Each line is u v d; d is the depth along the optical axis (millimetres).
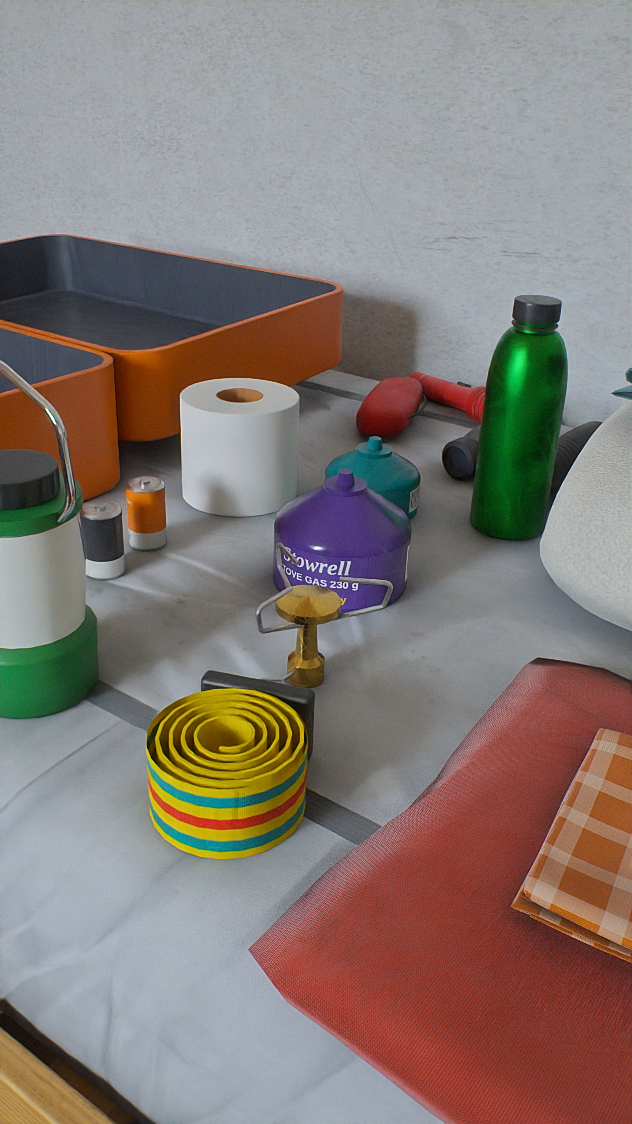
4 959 584
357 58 1254
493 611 756
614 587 704
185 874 503
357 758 590
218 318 1321
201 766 507
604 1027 410
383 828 502
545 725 585
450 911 453
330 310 1146
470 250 1258
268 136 1375
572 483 732
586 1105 375
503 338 813
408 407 1093
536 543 870
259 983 458
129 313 1369
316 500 743
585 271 1180
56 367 961
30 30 1568
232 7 1335
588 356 1216
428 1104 382
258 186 1416
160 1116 534
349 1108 428
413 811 513
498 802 522
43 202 1694
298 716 548
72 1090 551
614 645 717
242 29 1338
